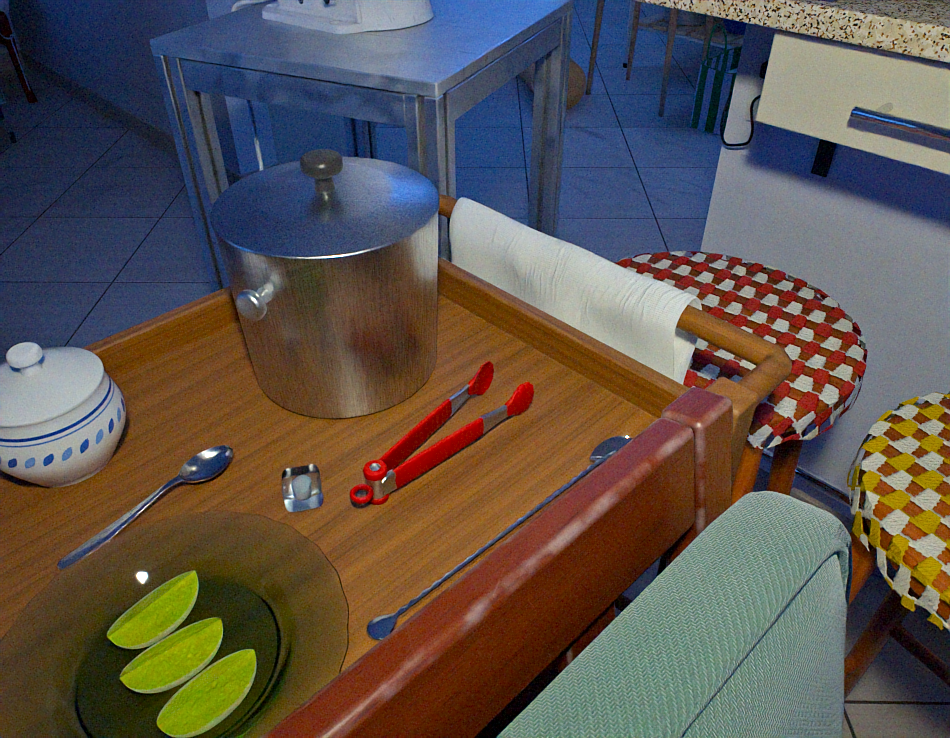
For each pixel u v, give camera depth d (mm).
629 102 3442
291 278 500
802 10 773
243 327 572
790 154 1177
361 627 442
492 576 328
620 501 367
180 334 655
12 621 447
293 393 574
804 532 353
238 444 565
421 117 802
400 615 445
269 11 971
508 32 914
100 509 516
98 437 512
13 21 3774
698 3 849
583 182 2764
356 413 581
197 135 957
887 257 1137
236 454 557
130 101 3094
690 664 299
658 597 331
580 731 281
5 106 3465
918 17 721
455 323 689
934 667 926
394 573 472
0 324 2066
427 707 305
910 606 590
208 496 524
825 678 353
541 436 569
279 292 510
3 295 2183
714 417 409
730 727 301
